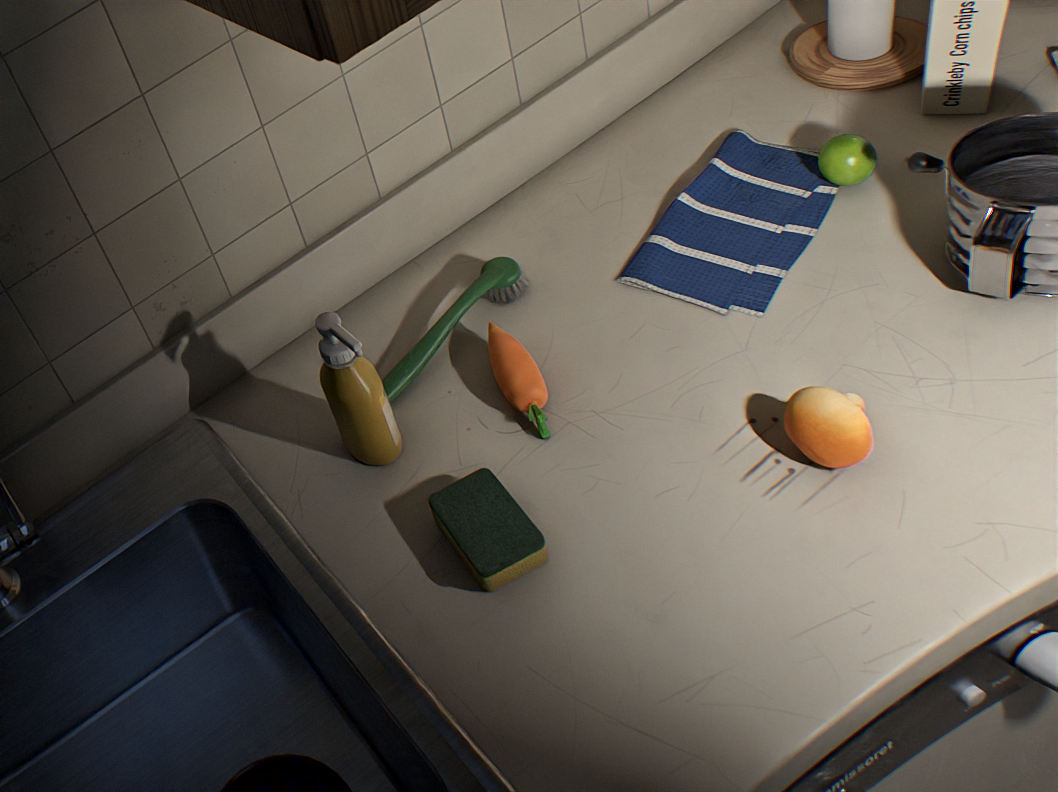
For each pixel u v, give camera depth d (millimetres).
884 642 698
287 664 1055
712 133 1169
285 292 1134
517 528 845
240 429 1095
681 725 704
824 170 1016
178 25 956
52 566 1045
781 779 675
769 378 892
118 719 1080
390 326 1129
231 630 1112
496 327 1024
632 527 837
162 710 1068
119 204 1007
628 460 887
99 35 925
